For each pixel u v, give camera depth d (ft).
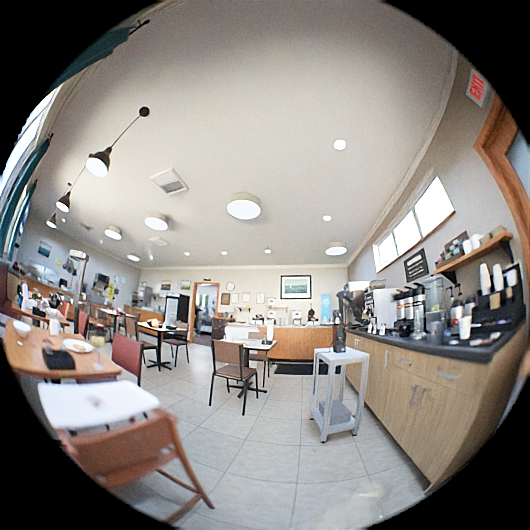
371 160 4.745
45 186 2.988
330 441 2.738
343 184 6.178
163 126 3.549
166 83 2.201
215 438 2.832
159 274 19.679
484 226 1.713
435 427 0.907
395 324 5.356
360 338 6.103
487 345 0.718
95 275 12.671
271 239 11.536
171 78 2.105
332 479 1.274
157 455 0.796
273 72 2.393
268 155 5.129
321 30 1.076
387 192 6.130
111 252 14.786
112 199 6.420
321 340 12.068
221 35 1.241
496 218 1.258
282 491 1.097
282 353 12.255
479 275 1.968
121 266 17.060
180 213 8.467
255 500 0.819
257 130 4.172
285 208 8.119
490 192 1.279
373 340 4.792
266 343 6.956
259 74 2.449
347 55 1.610
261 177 6.172
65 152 2.368
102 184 5.166
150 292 18.375
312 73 2.328
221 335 14.562
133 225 9.364
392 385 2.949
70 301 2.338
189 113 3.343
